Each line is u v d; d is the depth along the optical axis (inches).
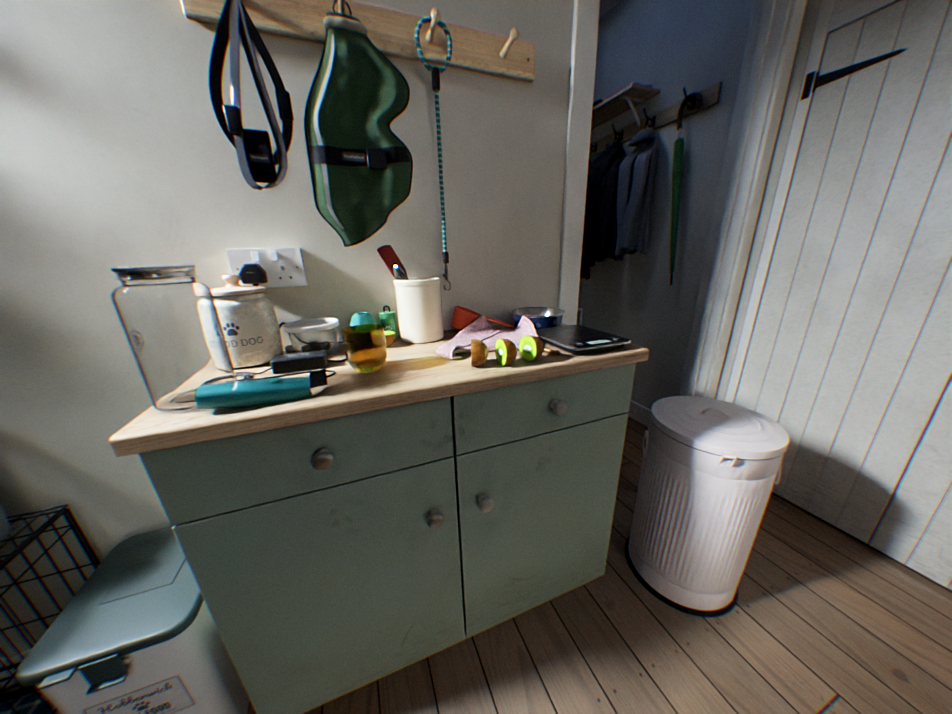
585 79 34.84
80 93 22.40
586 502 33.27
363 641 27.48
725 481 31.97
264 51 23.88
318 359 25.28
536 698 30.98
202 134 25.42
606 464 32.64
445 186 33.38
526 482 29.10
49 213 23.56
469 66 30.38
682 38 59.01
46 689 20.86
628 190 69.22
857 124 40.83
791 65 45.05
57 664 20.58
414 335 32.01
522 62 31.97
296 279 29.72
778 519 50.90
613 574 42.96
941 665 32.18
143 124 24.03
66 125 22.60
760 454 30.37
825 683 31.27
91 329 26.36
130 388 28.51
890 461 42.34
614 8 71.40
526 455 28.10
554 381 26.78
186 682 24.60
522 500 29.60
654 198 69.22
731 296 55.19
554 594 36.13
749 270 54.47
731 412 36.72
